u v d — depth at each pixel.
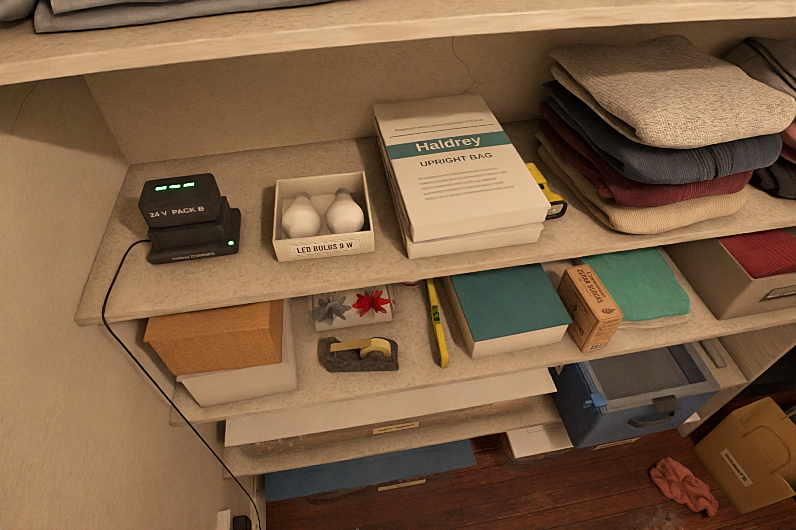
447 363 0.965
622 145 0.641
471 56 0.842
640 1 0.440
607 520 1.476
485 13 0.420
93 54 0.386
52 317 0.595
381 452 1.220
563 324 0.951
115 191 0.820
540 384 1.167
